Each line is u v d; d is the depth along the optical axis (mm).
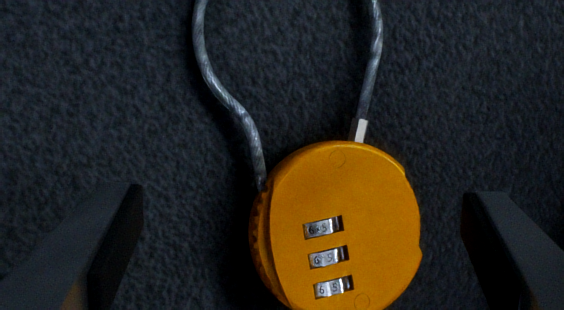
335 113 201
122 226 132
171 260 192
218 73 191
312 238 190
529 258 121
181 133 190
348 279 194
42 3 177
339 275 192
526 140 219
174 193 191
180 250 192
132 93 185
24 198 180
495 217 135
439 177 212
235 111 189
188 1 187
